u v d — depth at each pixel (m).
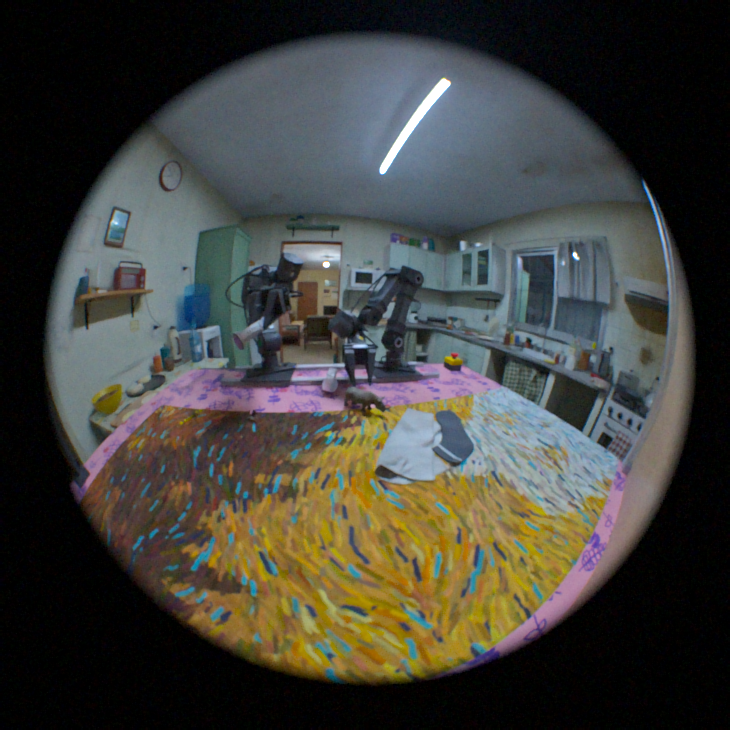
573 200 0.558
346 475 0.281
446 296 3.142
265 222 2.062
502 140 0.436
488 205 1.445
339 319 0.556
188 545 0.070
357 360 0.577
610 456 0.150
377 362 0.793
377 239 2.577
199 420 0.334
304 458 0.307
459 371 0.841
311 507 0.209
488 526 0.161
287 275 0.439
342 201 1.907
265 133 0.521
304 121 0.506
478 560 0.112
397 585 0.100
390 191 1.626
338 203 1.960
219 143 0.408
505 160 0.635
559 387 1.023
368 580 0.108
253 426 0.370
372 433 0.401
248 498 0.194
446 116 0.409
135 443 0.159
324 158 1.010
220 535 0.115
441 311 3.204
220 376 0.602
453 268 2.456
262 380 0.560
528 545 0.101
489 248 1.716
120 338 0.402
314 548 0.145
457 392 0.619
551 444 0.295
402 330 0.709
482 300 2.315
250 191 1.302
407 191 1.584
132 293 0.409
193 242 1.020
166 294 0.837
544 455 0.269
